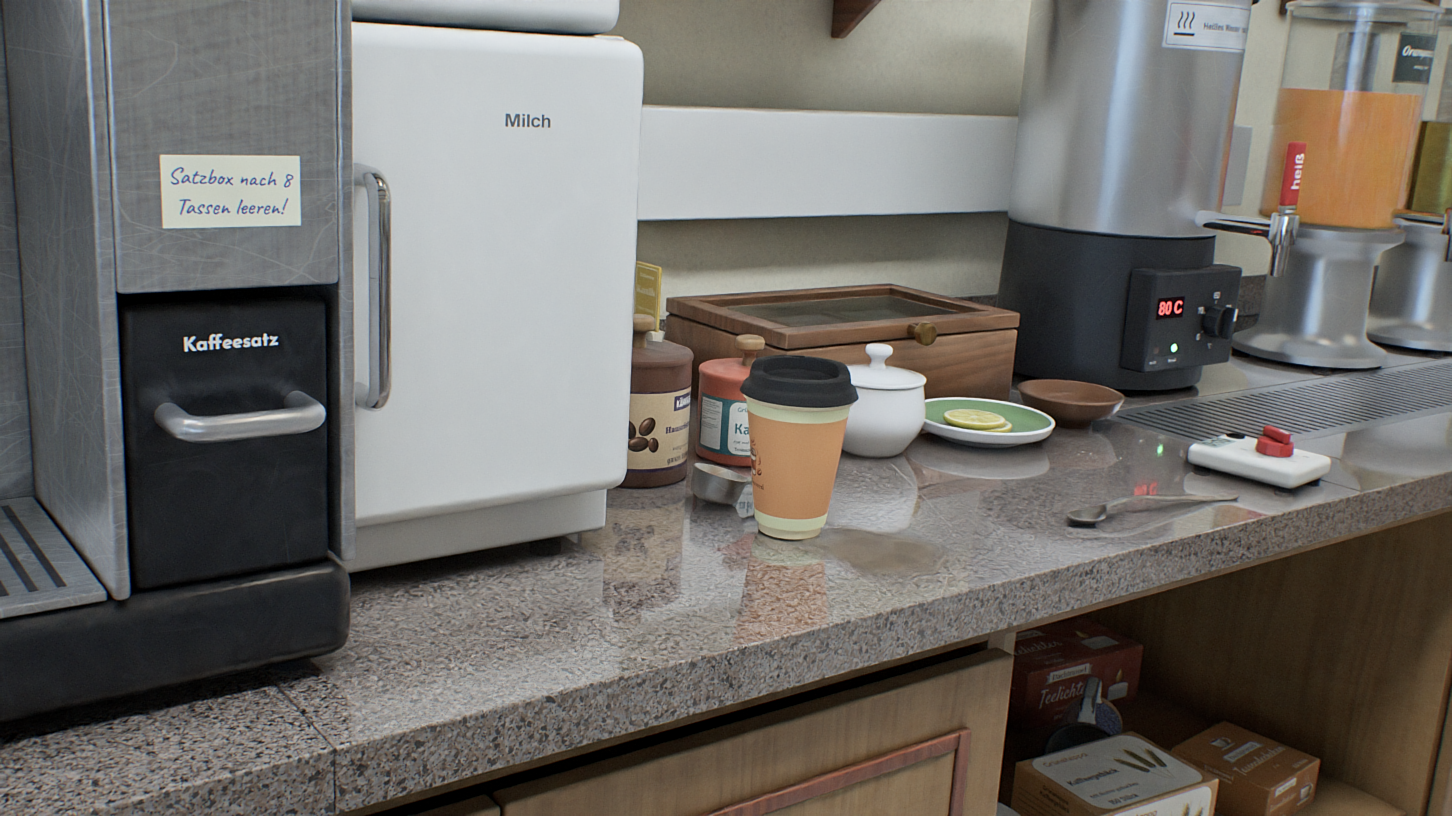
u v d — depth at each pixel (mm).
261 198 646
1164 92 1406
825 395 937
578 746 741
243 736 661
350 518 710
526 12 824
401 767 679
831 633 835
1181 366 1481
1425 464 1276
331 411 704
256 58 631
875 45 1597
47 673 639
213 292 819
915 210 1604
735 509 1035
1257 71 2031
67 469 703
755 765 852
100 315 618
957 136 1616
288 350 677
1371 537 1492
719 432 1138
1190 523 1065
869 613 853
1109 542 1010
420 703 704
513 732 714
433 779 692
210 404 660
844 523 1018
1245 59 2008
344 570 720
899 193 1583
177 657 673
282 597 698
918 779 941
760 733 848
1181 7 1386
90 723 666
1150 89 1405
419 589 850
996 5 1695
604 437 886
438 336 802
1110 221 1441
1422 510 1244
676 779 816
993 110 1733
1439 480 1250
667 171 1392
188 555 671
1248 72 2019
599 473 890
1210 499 1119
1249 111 2042
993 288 1807
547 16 833
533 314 835
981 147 1643
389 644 770
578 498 924
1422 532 1447
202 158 626
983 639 986
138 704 687
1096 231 1448
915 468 1168
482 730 702
